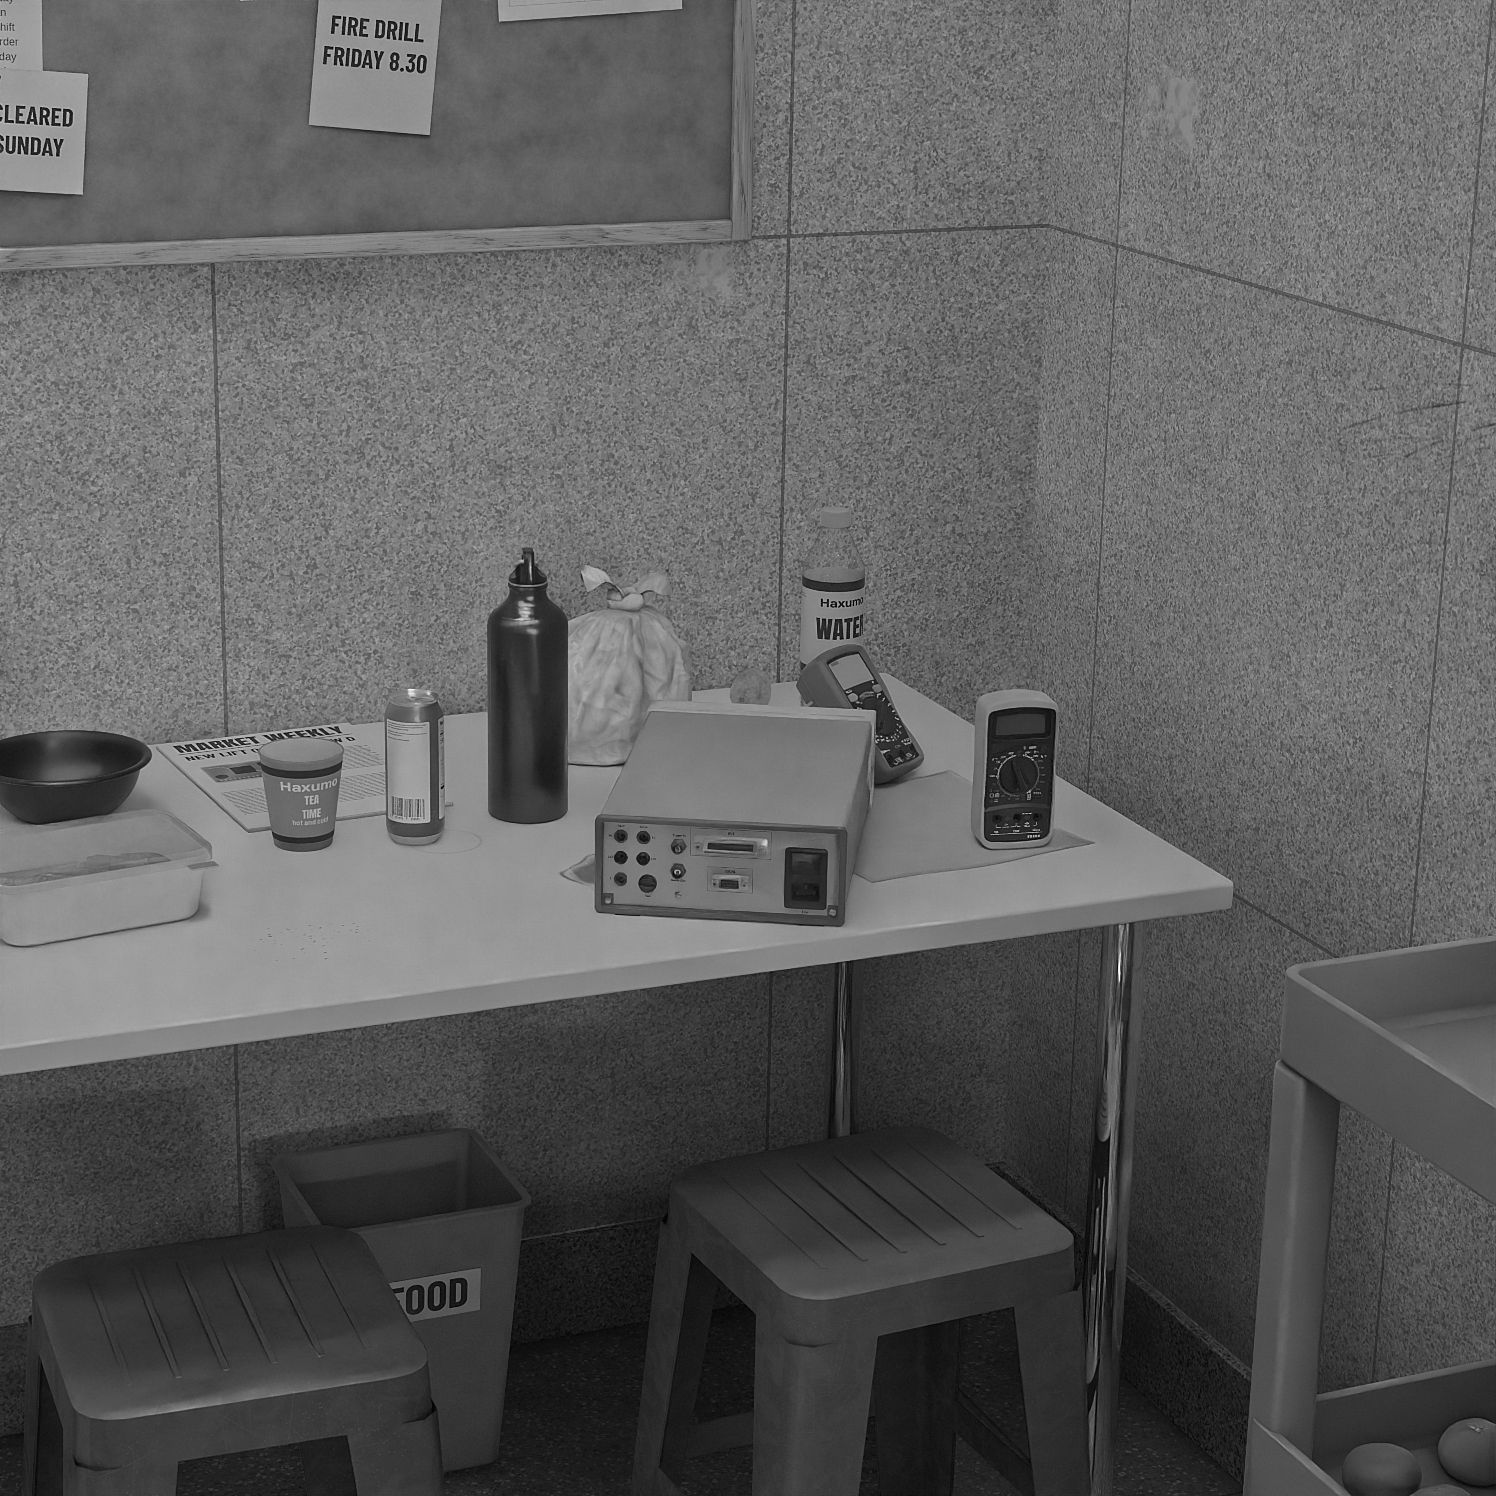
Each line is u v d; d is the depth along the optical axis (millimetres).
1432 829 2853
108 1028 2450
